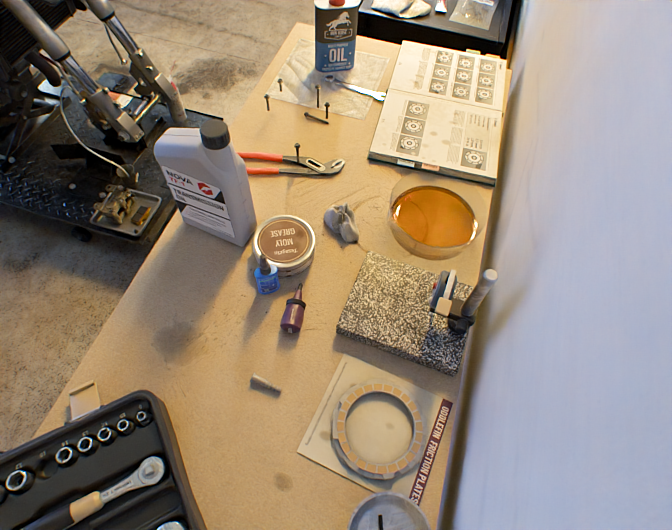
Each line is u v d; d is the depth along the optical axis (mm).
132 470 617
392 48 1177
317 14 986
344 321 732
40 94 1991
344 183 927
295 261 777
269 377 710
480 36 1275
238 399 690
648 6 461
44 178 1755
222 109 2327
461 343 721
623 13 527
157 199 1698
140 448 618
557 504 356
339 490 631
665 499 246
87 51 2528
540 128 768
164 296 775
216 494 621
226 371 712
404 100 1038
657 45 414
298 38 1182
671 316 283
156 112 1976
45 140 1860
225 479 631
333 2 970
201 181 701
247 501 618
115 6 2769
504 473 484
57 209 1680
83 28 2637
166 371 708
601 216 427
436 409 694
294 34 1191
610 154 447
